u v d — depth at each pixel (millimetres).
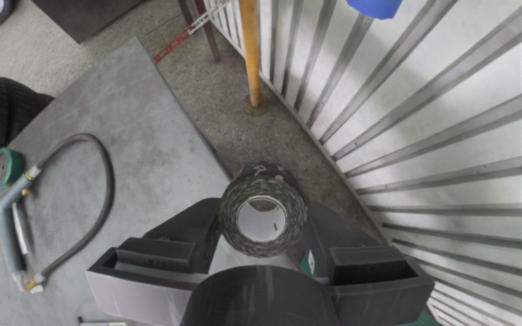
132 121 301
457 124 354
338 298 74
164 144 294
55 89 1237
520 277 333
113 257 88
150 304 76
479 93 273
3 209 252
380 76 487
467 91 292
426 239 670
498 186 318
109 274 75
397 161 613
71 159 292
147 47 1270
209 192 281
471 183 382
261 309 52
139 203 279
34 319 240
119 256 84
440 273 686
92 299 252
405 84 414
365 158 771
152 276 78
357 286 78
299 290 61
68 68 1267
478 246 437
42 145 297
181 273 84
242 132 1151
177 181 284
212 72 1221
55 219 274
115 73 318
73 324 242
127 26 1316
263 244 141
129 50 326
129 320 247
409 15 303
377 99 528
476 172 372
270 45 858
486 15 196
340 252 92
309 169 1112
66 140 283
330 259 91
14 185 257
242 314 50
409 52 362
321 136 1023
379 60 437
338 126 845
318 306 58
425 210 616
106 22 1269
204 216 135
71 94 314
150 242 92
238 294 58
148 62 320
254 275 65
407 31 335
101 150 284
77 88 316
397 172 635
